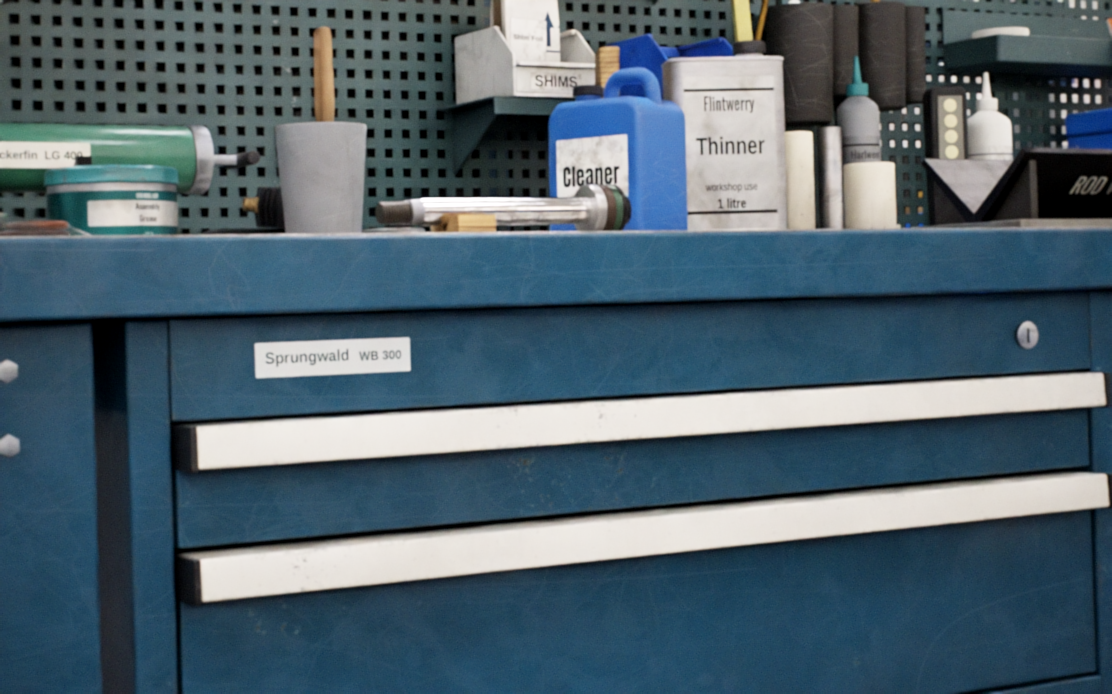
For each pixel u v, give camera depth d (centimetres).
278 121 204.4
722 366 147.4
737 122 195.0
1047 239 159.8
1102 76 261.3
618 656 142.5
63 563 122.5
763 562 149.0
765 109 195.3
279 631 129.6
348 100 208.4
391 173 213.0
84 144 161.7
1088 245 162.1
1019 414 162.1
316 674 130.9
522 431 136.2
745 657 148.0
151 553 125.3
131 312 122.0
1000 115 242.2
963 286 155.3
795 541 150.5
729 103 195.0
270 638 129.3
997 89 253.4
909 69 241.3
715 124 194.8
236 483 128.4
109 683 129.1
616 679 142.3
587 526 138.7
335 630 131.6
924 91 242.2
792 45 229.0
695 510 144.9
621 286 139.7
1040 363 163.1
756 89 195.3
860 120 228.8
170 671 125.7
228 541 128.1
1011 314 161.7
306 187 154.7
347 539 133.2
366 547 130.2
